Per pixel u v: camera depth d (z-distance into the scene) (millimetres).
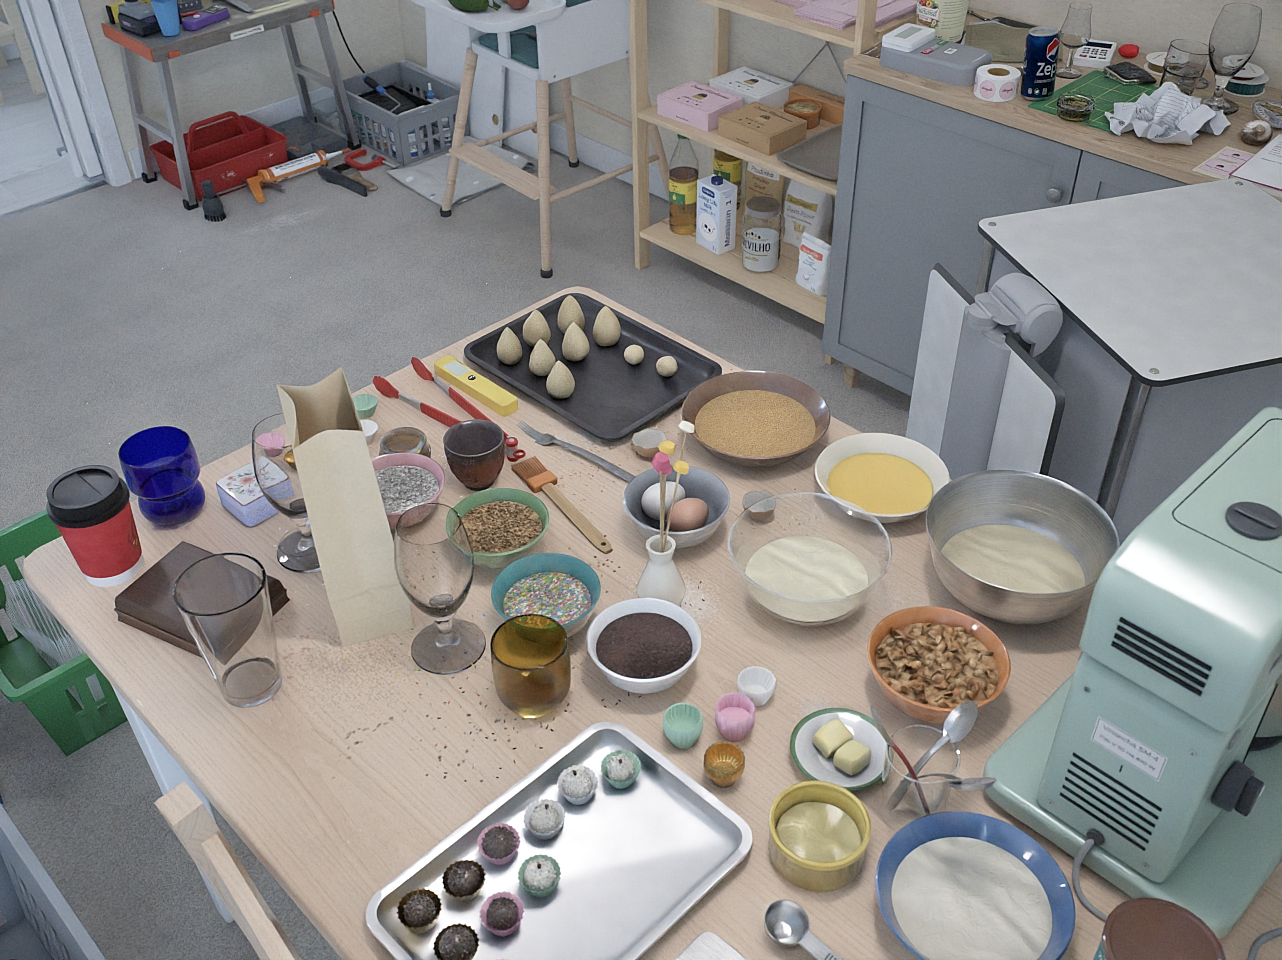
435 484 1484
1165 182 2113
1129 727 987
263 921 984
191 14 3683
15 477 2785
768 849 1124
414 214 3741
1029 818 1119
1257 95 2305
